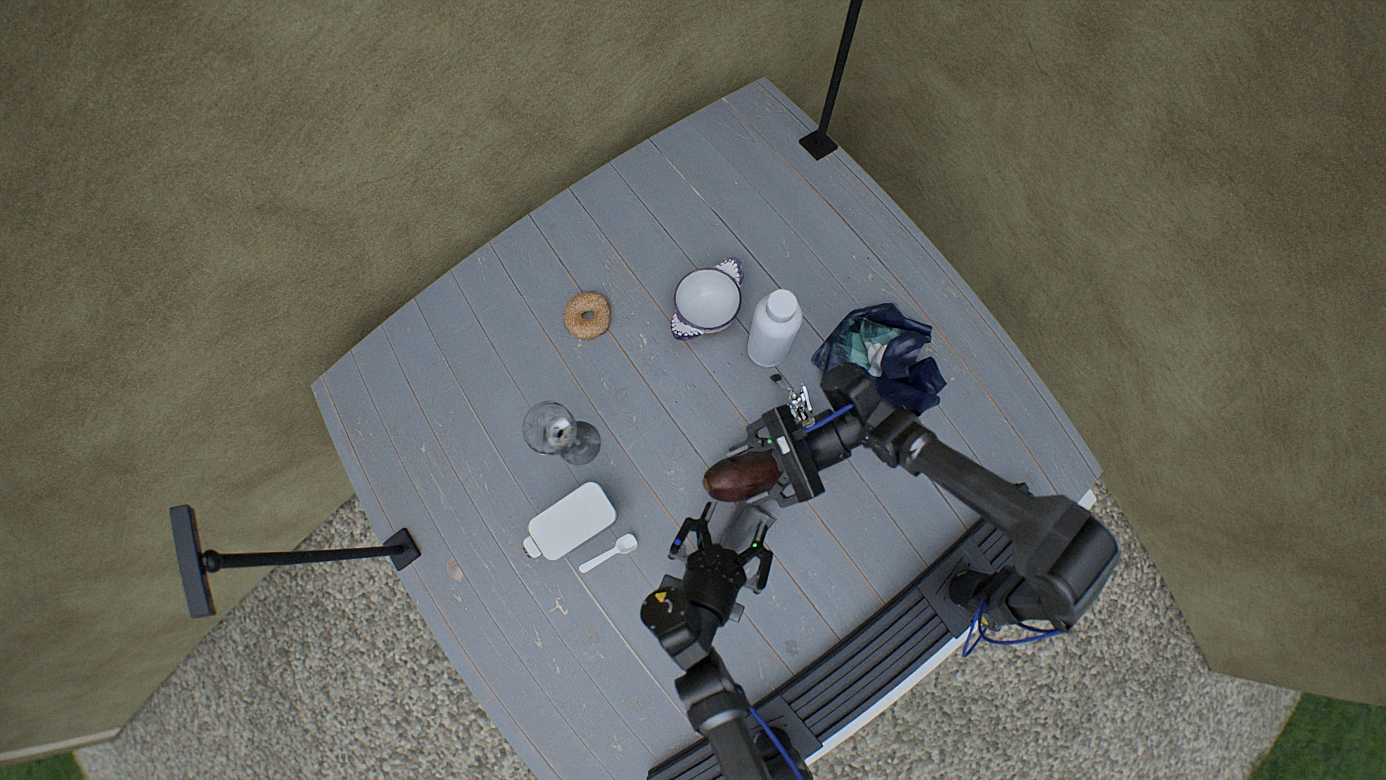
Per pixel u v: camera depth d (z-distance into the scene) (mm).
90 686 893
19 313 327
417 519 866
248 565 465
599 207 1008
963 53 1056
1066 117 933
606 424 906
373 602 1503
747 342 938
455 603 831
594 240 990
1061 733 1353
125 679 1088
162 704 1324
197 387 753
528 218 1006
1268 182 574
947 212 1523
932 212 1587
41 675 620
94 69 264
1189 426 1078
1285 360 706
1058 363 1478
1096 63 774
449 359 938
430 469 888
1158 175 808
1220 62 533
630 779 754
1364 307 468
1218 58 531
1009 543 810
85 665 826
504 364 934
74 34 211
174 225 513
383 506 871
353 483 881
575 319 924
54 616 626
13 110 188
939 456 570
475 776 1360
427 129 771
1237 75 517
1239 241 702
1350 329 516
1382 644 510
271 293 769
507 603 832
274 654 1437
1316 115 411
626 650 814
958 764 1352
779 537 857
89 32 228
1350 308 502
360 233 840
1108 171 923
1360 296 470
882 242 984
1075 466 873
